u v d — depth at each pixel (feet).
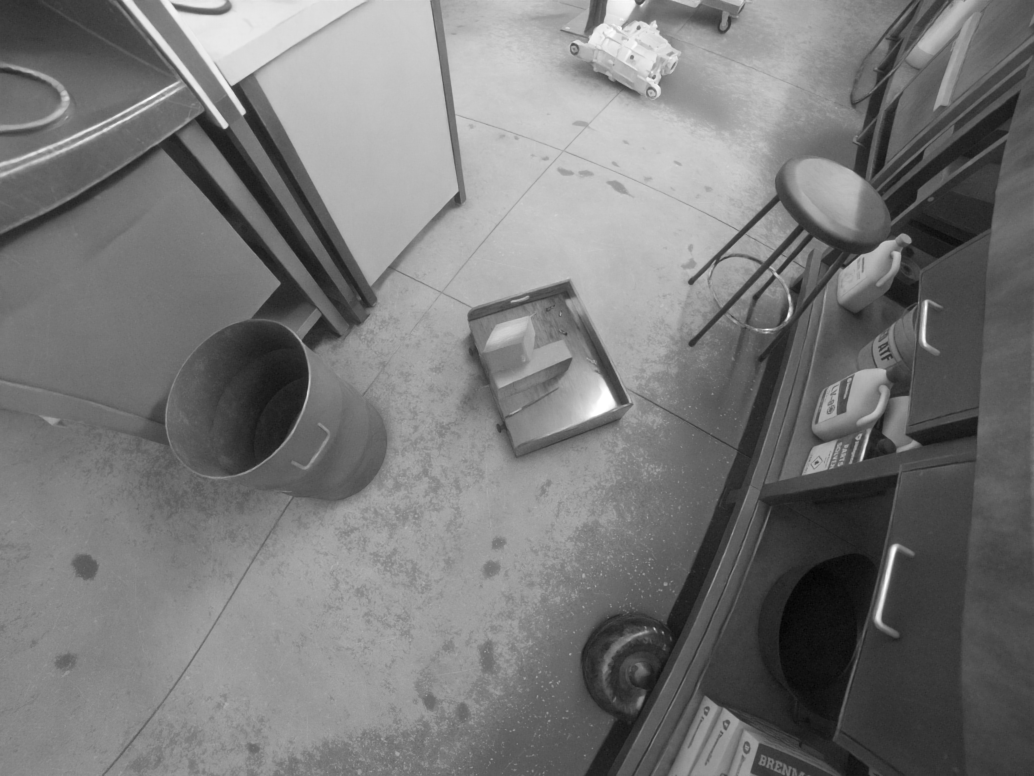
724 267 4.904
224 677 3.150
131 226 1.865
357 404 3.286
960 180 3.141
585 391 3.904
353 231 3.534
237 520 3.658
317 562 3.576
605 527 3.791
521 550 3.698
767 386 4.351
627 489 3.918
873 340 3.586
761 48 7.295
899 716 1.180
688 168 5.559
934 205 3.380
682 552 3.727
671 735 2.653
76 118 1.536
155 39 1.545
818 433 3.418
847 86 6.933
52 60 1.653
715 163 5.654
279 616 3.382
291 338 2.727
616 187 5.309
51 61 1.650
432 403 4.147
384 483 3.857
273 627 3.343
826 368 3.730
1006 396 1.333
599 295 4.658
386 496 3.816
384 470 3.899
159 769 2.891
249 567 3.529
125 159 1.641
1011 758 0.947
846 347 3.833
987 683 1.019
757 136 6.037
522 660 3.370
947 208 3.347
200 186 3.774
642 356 4.409
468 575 3.606
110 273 1.882
